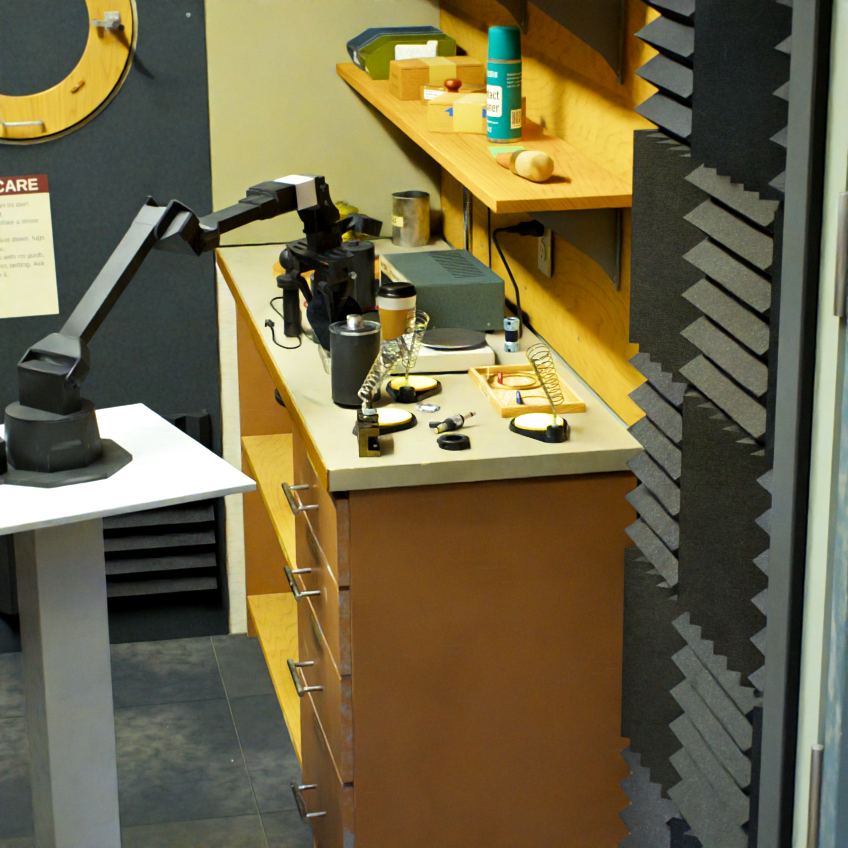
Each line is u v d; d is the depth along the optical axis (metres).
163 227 3.116
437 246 4.358
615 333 3.229
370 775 3.200
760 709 2.608
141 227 3.115
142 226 3.116
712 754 2.846
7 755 4.079
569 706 3.230
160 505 2.914
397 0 4.294
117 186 4.296
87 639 3.102
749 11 2.498
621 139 3.129
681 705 2.904
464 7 4.096
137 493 2.934
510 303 3.888
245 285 4.059
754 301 2.525
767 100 2.436
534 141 3.426
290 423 4.486
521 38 3.675
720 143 2.599
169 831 3.788
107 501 2.904
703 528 2.796
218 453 4.502
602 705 3.240
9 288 4.315
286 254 3.653
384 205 4.413
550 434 3.127
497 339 3.676
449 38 4.113
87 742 3.146
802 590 2.151
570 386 3.347
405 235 4.344
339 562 3.094
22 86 4.203
